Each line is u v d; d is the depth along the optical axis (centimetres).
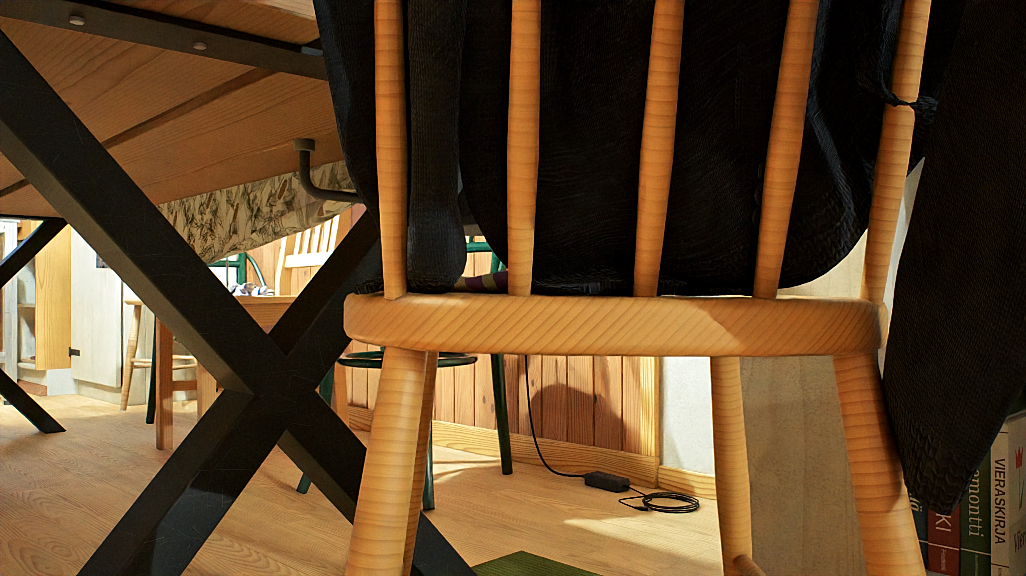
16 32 78.5
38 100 66.4
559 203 48.7
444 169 45.9
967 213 43.0
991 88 40.6
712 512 168.2
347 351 278.1
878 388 51.2
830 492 116.4
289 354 80.9
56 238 369.5
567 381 208.5
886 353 50.9
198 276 74.9
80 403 341.1
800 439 119.6
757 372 124.4
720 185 48.6
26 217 256.7
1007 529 102.1
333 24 45.4
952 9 49.5
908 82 47.7
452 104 45.0
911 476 48.1
